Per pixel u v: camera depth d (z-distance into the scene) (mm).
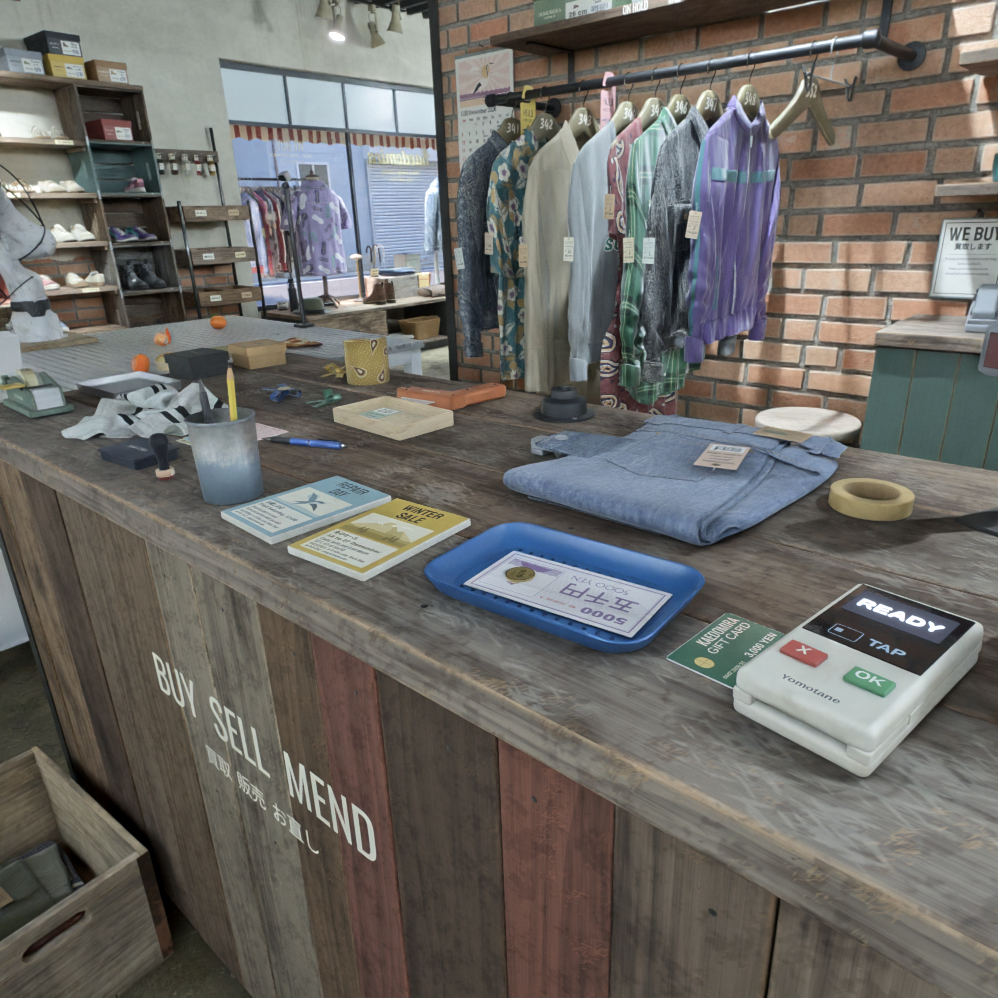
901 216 2103
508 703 484
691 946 466
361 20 6492
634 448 887
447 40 2955
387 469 922
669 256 1982
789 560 656
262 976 1102
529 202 2155
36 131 4678
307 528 744
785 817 383
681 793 406
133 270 5350
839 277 2256
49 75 4640
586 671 508
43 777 1486
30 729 1913
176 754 1063
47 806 1516
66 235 4875
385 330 6554
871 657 452
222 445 796
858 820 381
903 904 337
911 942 339
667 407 2572
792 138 2228
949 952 329
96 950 1198
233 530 756
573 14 2298
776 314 2423
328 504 793
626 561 639
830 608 507
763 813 386
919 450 1914
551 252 2293
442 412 1112
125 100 5144
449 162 3129
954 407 1834
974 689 479
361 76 6609
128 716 1174
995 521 713
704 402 2686
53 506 1096
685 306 2139
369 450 999
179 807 1131
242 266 6154
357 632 585
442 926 683
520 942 602
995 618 558
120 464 965
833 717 405
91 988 1206
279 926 989
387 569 662
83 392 1388
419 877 684
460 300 2455
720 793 400
